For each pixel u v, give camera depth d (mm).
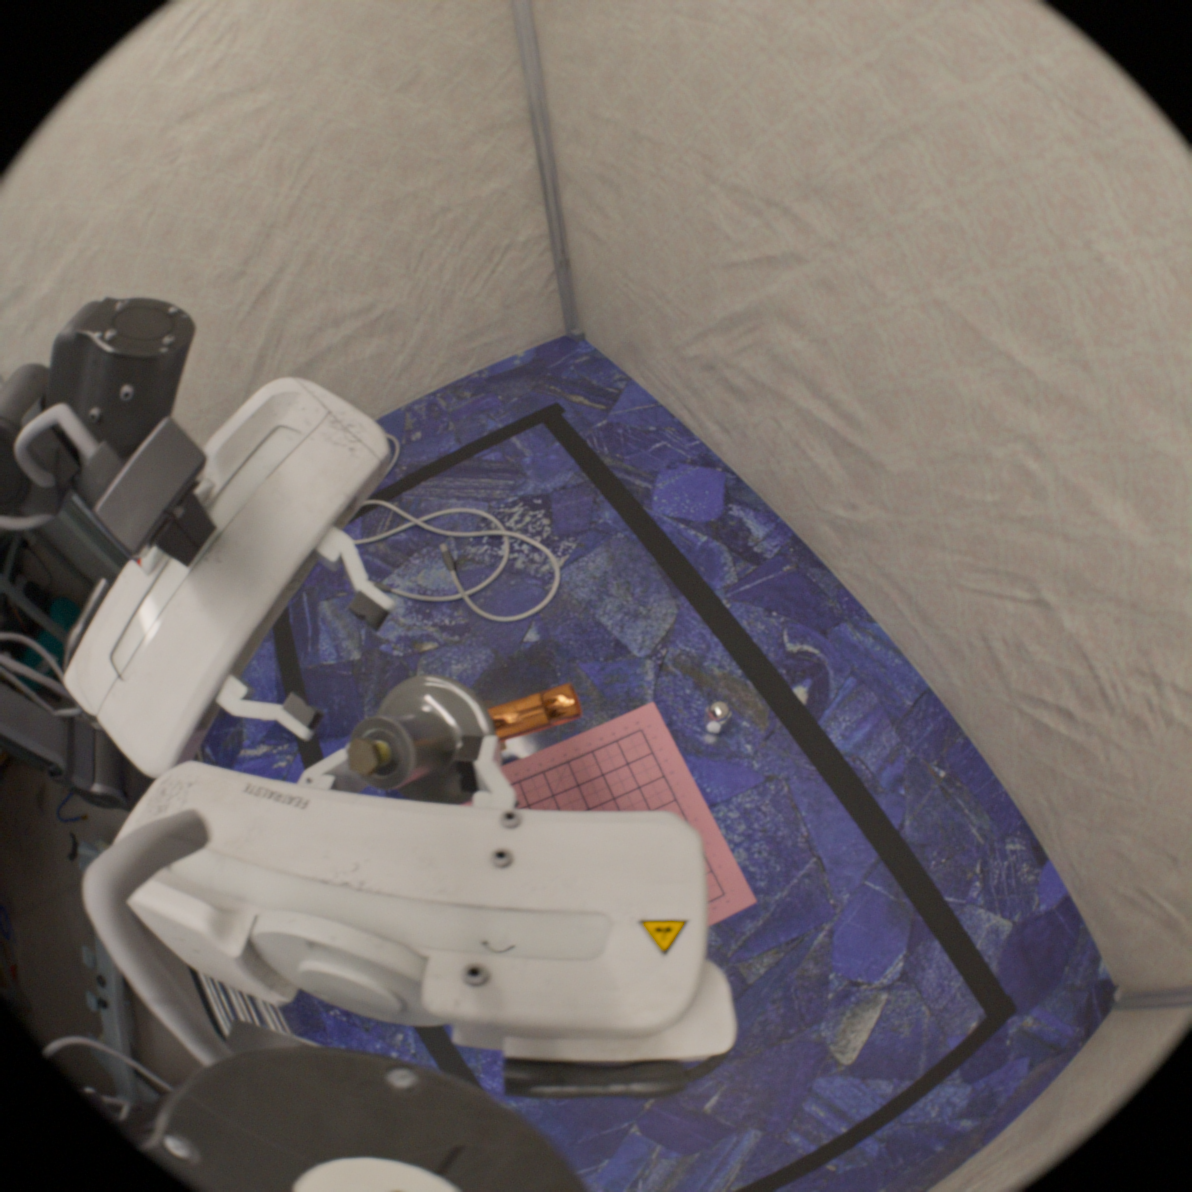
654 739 492
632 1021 91
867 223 285
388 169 496
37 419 92
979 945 332
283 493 205
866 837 418
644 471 676
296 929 90
